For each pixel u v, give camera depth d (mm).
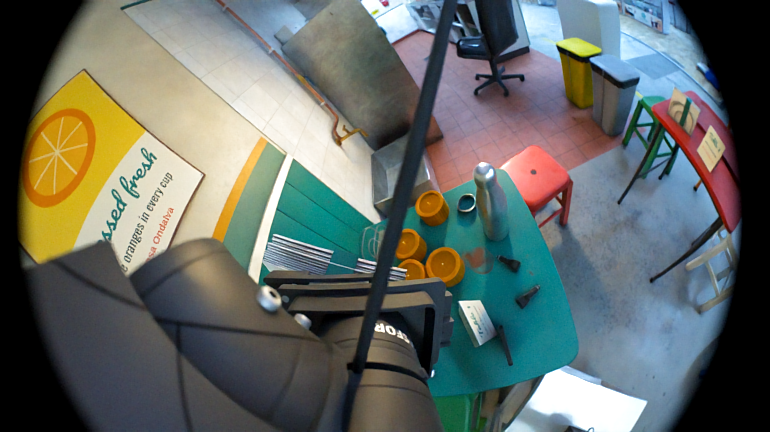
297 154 969
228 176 597
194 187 461
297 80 1178
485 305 437
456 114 1902
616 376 312
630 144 672
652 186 494
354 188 1358
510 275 434
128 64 199
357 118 1671
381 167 1909
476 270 495
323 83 1384
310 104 1229
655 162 484
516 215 493
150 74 304
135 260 246
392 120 1702
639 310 380
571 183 649
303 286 115
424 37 3977
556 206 980
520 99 1495
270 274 132
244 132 706
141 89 281
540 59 1535
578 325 622
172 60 385
